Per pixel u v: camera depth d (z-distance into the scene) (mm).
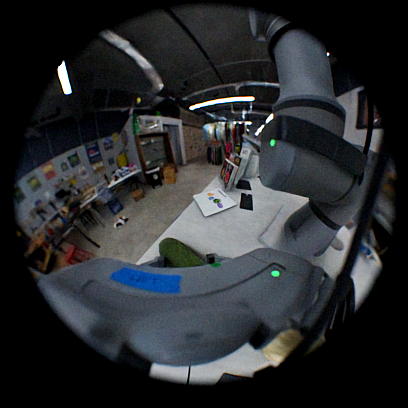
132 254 703
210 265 61
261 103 2361
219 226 186
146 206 1621
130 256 670
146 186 2544
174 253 95
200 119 4811
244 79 1064
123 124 2002
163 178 2945
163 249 100
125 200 1867
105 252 557
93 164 1424
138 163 2316
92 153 1251
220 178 412
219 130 2719
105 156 1850
